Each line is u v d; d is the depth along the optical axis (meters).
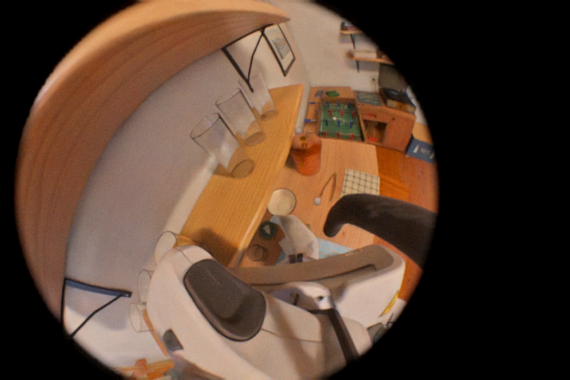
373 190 0.385
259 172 0.292
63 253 0.106
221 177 0.357
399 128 0.511
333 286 0.059
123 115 0.149
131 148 0.225
